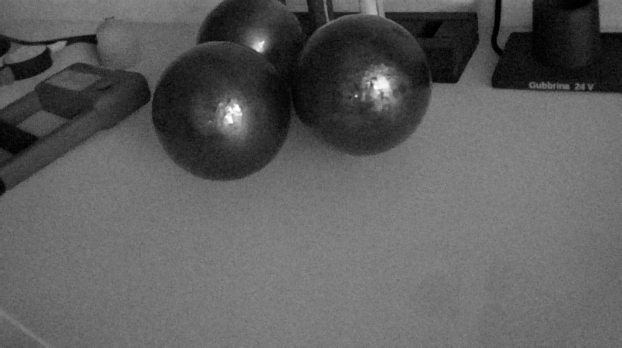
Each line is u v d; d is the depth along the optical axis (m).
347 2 0.653
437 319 0.237
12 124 0.531
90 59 0.719
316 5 0.545
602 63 0.412
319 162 0.395
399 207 0.327
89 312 0.278
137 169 0.429
